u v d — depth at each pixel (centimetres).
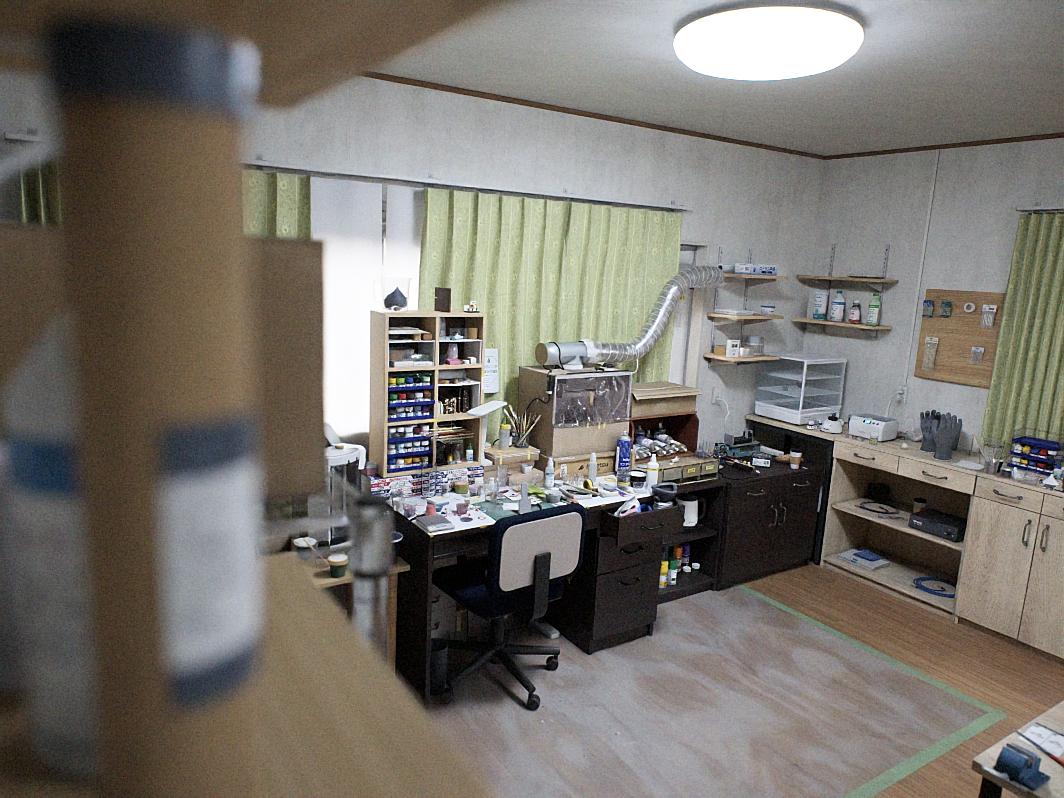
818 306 463.3
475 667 291.3
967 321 401.4
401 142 316.8
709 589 394.7
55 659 23.9
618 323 388.2
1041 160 369.1
